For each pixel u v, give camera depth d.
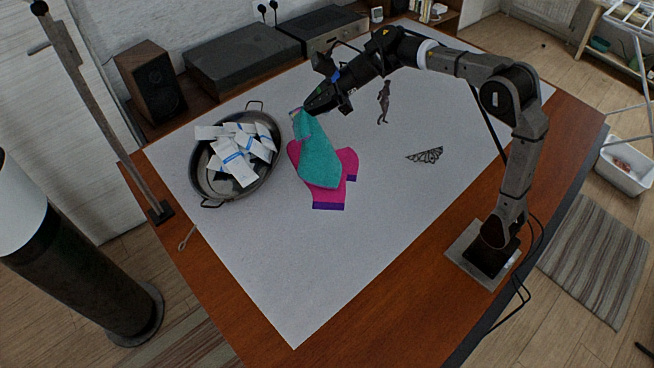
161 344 1.298
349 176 0.902
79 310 1.020
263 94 1.155
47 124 1.087
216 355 1.275
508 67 0.468
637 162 1.758
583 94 2.330
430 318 0.660
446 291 0.695
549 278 1.419
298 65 1.266
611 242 1.499
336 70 0.649
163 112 1.239
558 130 1.006
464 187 0.869
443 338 0.632
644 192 1.697
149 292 1.432
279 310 0.684
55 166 1.208
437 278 0.715
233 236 0.800
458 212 0.821
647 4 1.379
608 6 2.172
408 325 0.654
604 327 1.237
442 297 0.687
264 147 0.937
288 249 0.774
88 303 1.009
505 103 0.456
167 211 0.838
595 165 1.813
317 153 0.794
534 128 0.459
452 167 0.915
